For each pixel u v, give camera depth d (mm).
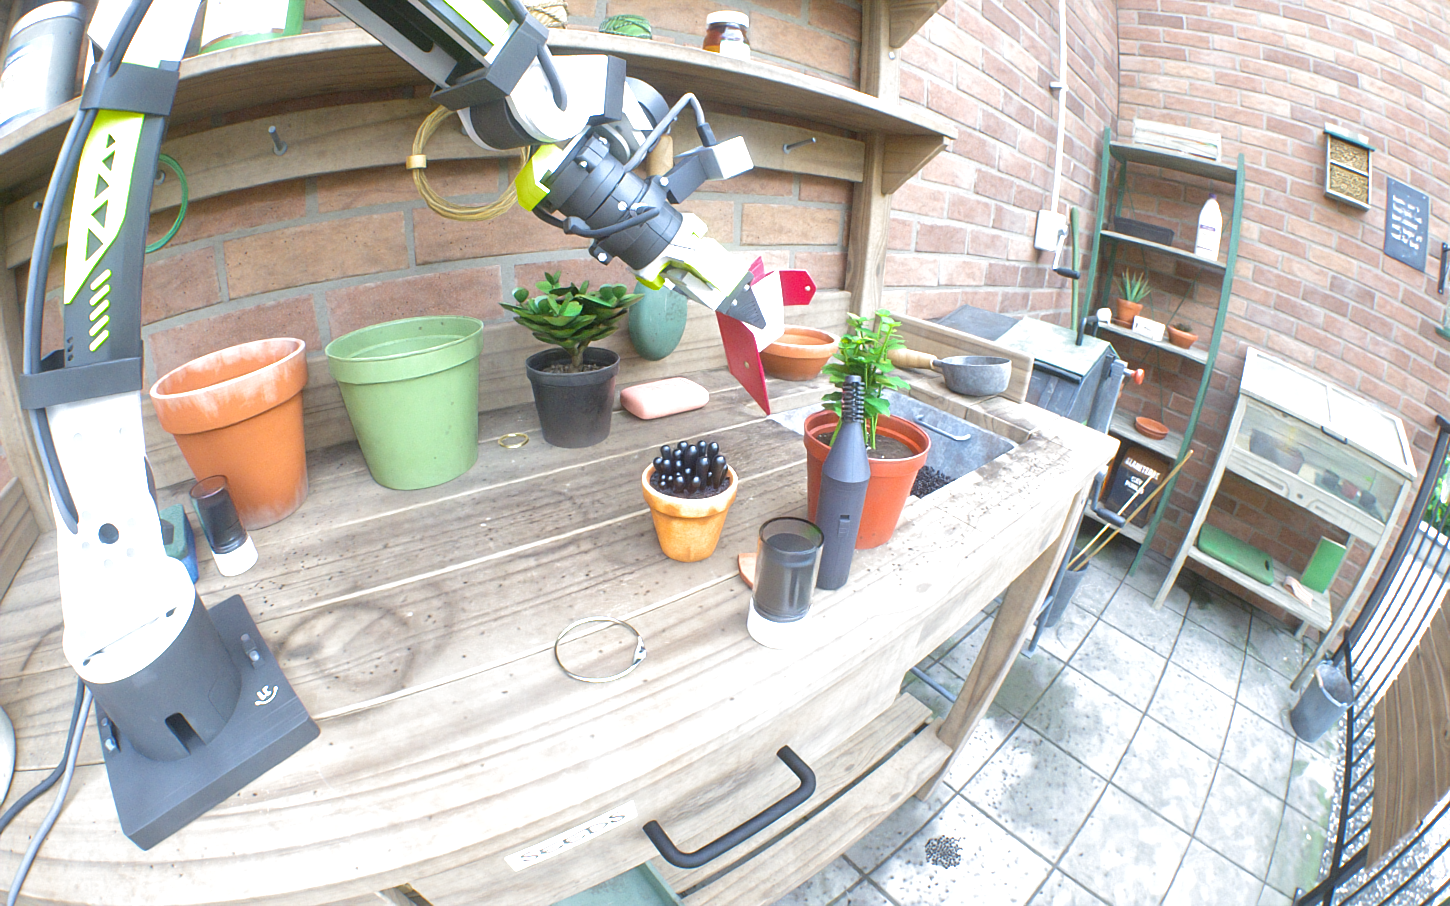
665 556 377
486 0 209
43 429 89
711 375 750
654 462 363
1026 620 719
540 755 222
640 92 342
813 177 793
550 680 267
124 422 130
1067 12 1077
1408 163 479
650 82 516
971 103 953
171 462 380
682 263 347
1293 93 829
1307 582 1089
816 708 315
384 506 406
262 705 193
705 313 733
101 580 119
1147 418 1670
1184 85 1214
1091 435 622
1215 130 1184
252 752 166
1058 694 1200
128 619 132
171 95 103
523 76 254
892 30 680
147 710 129
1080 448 580
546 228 596
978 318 1048
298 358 354
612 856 254
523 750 223
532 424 574
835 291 883
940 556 383
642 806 246
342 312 490
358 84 369
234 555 292
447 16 197
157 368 367
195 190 314
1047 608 1225
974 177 1049
